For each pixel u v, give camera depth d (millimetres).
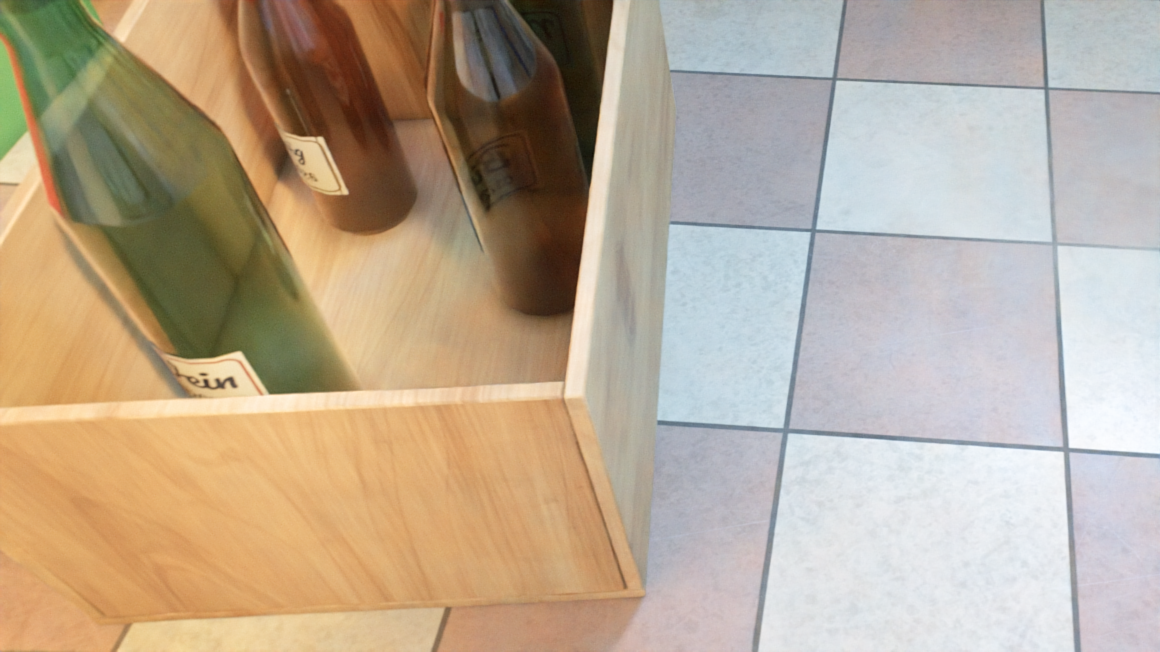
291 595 532
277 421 428
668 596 553
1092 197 733
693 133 778
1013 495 588
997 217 722
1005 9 868
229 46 681
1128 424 617
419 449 447
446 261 690
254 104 710
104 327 546
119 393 555
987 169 751
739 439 612
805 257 700
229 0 684
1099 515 580
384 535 495
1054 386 634
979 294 679
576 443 450
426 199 725
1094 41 841
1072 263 695
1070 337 657
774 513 582
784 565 563
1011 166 753
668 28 856
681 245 708
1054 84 809
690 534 575
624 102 559
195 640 539
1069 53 832
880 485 593
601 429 457
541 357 641
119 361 557
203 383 529
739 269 694
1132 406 625
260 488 462
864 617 545
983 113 789
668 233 711
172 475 451
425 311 664
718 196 737
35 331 499
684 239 711
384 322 658
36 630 544
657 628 542
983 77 815
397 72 745
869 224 719
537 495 477
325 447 442
